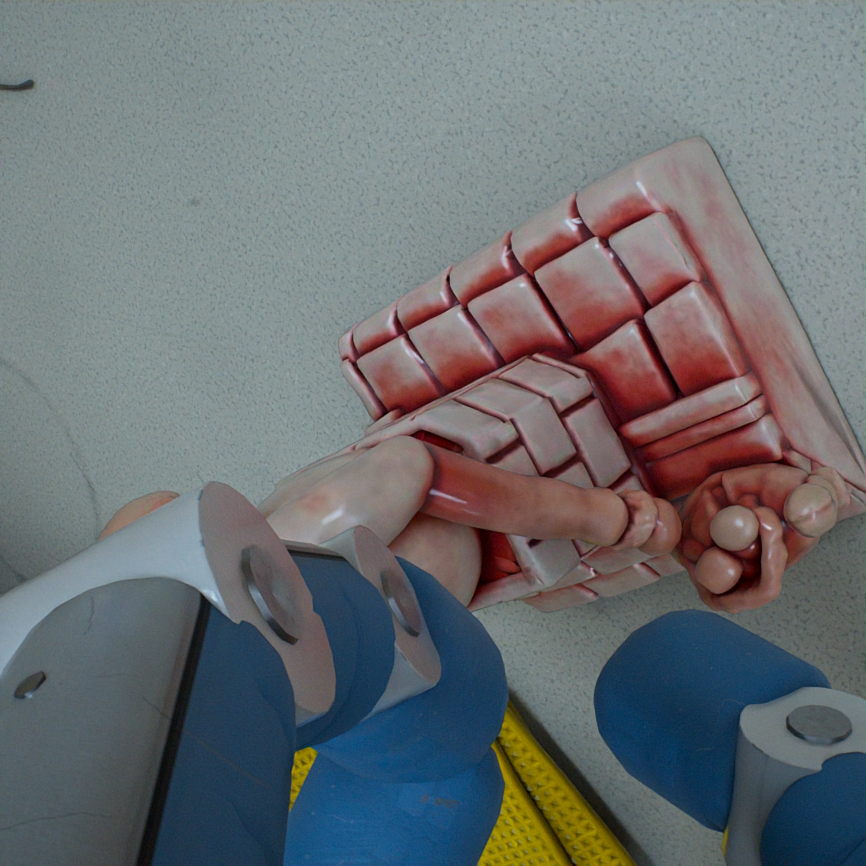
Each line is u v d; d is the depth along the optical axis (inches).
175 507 3.64
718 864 10.00
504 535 7.41
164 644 3.15
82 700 2.91
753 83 7.84
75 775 2.65
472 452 7.31
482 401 7.64
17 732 2.86
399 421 7.85
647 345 7.85
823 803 4.92
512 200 9.20
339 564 4.65
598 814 10.61
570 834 10.35
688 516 7.54
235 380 11.56
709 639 5.86
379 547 5.16
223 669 3.20
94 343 12.66
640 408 8.00
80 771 2.66
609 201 7.68
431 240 9.75
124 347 12.38
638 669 5.90
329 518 6.54
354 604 4.41
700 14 7.89
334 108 9.90
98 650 3.10
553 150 8.86
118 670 3.01
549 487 7.07
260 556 3.76
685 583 9.35
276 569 3.83
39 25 11.69
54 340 13.05
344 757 5.29
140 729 2.83
